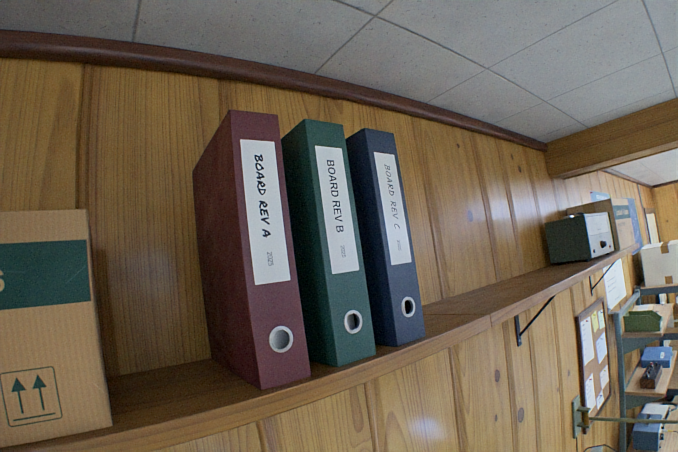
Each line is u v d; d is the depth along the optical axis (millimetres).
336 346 331
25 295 193
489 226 898
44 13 324
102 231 392
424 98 759
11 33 322
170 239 440
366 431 565
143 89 444
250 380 304
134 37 416
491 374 800
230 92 528
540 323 992
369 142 402
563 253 995
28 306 194
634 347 1316
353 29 492
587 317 1242
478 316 467
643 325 1302
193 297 445
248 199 305
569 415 1061
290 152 383
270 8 421
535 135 1108
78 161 386
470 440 720
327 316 339
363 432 561
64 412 195
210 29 439
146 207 428
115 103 419
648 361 1472
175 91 472
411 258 412
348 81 647
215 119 503
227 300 344
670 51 575
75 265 218
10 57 335
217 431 242
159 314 416
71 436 193
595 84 737
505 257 916
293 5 423
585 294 1282
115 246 398
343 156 377
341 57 563
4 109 333
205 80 502
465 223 826
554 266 998
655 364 1443
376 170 401
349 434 545
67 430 193
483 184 913
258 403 265
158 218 435
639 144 939
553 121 984
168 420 225
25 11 310
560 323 1087
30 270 198
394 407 608
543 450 922
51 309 203
